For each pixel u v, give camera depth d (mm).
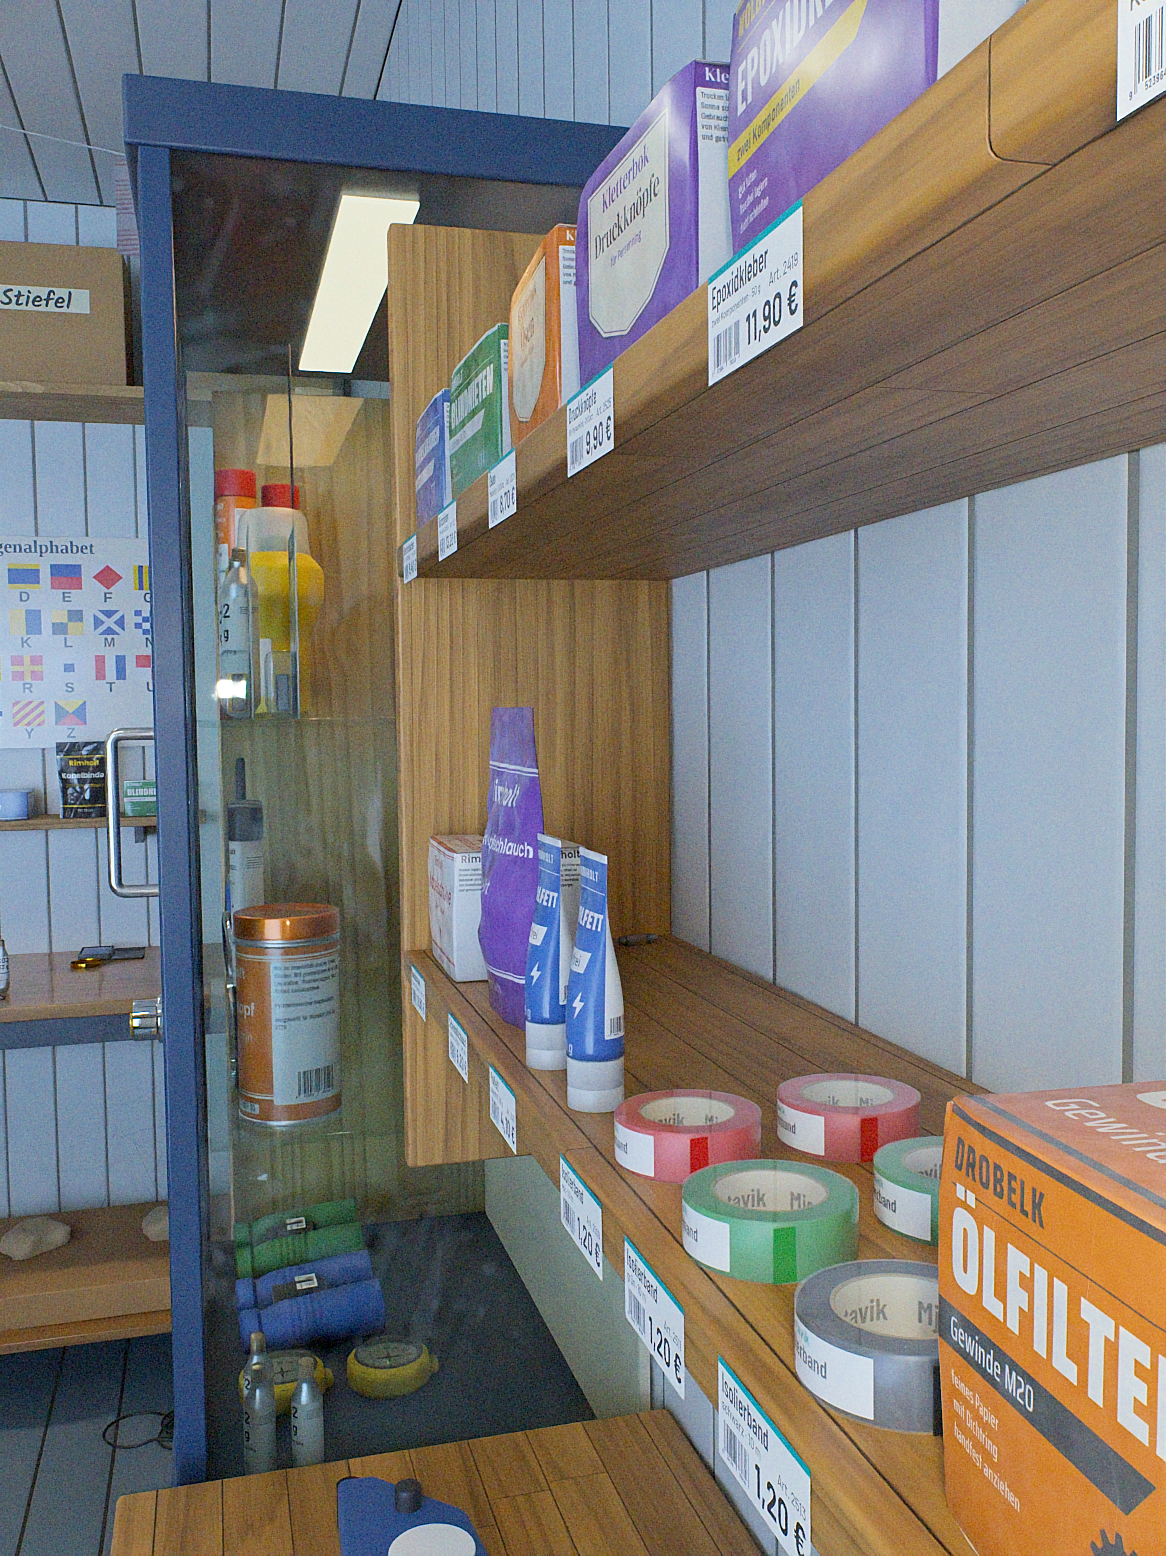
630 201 457
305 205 1065
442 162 1003
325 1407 1252
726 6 880
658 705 1007
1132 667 511
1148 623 500
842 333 332
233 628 1161
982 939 614
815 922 786
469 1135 984
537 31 1366
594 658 992
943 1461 308
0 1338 2672
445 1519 855
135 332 3182
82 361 2896
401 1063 1738
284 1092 1043
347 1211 1611
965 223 257
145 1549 885
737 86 374
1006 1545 261
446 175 1009
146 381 955
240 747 1664
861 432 455
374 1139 1733
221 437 1640
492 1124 989
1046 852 565
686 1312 391
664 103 425
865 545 712
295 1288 1404
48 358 2879
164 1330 2728
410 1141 973
